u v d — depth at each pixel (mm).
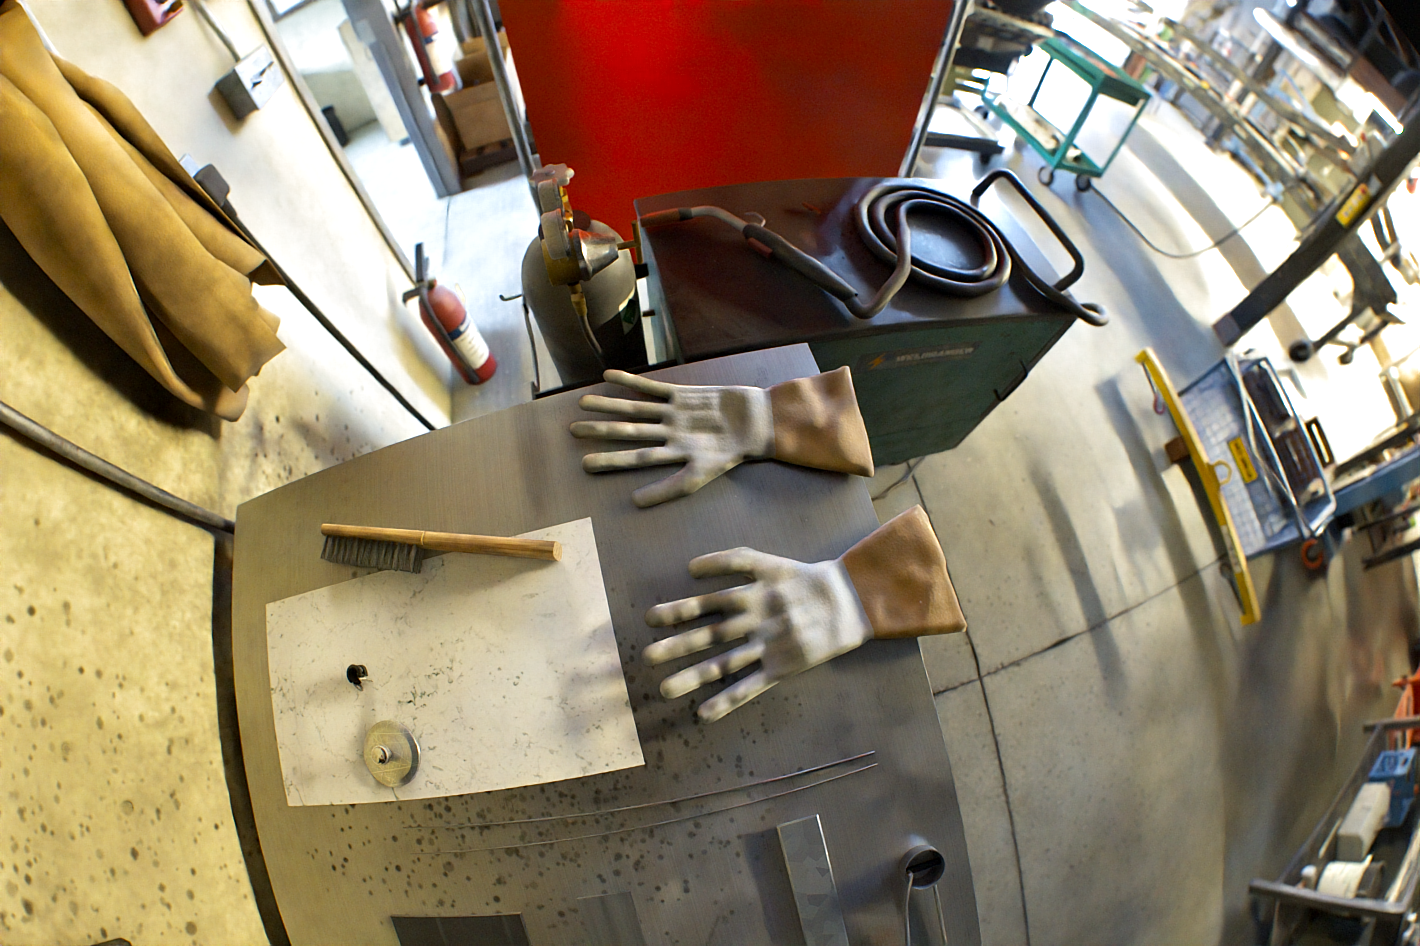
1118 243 1848
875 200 767
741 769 409
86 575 269
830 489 478
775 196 765
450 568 460
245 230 453
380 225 1074
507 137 1856
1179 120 2946
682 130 880
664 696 408
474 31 2379
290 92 573
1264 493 1355
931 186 790
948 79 1974
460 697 426
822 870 375
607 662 434
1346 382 1722
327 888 367
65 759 189
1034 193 1925
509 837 392
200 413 476
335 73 1816
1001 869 1111
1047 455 1468
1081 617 1312
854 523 468
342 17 1446
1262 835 992
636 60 688
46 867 116
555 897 376
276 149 582
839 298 673
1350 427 1582
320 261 800
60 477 239
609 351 776
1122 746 1186
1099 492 1429
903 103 843
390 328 1146
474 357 1439
